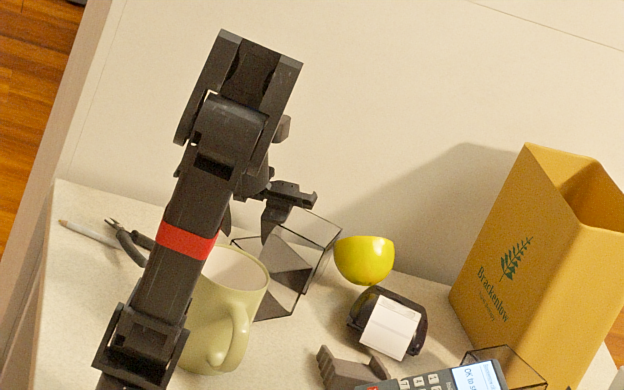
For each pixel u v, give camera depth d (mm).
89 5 2190
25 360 2105
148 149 2026
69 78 2180
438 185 2104
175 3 1927
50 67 4034
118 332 1520
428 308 2070
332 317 1951
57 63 4071
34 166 2333
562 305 1902
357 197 2099
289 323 1898
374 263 1954
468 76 2025
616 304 1920
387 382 1668
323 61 1990
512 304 1950
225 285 1779
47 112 3803
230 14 1943
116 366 1542
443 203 2120
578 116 2075
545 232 1912
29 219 2169
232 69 1449
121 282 1834
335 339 1907
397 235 2138
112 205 1988
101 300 1784
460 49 2004
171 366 1533
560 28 2005
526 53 2018
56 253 1837
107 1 1964
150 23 1937
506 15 1987
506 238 1998
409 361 1929
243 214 2092
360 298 1941
